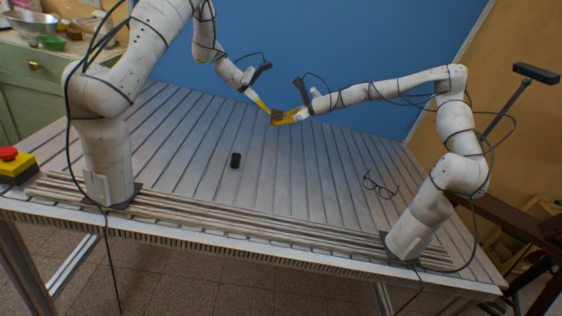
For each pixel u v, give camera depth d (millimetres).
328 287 1564
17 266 793
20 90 1317
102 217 639
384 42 1227
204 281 1400
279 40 1228
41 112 1385
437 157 1699
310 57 1270
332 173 1073
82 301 1183
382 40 1223
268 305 1386
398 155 1380
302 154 1128
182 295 1314
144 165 821
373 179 1112
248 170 936
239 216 726
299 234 747
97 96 472
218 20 1183
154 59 552
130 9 1145
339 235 767
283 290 1475
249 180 893
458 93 863
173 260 1449
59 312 1129
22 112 1386
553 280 1257
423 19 1171
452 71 835
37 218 616
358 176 1102
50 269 1254
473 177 584
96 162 566
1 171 616
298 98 1390
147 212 657
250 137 1150
